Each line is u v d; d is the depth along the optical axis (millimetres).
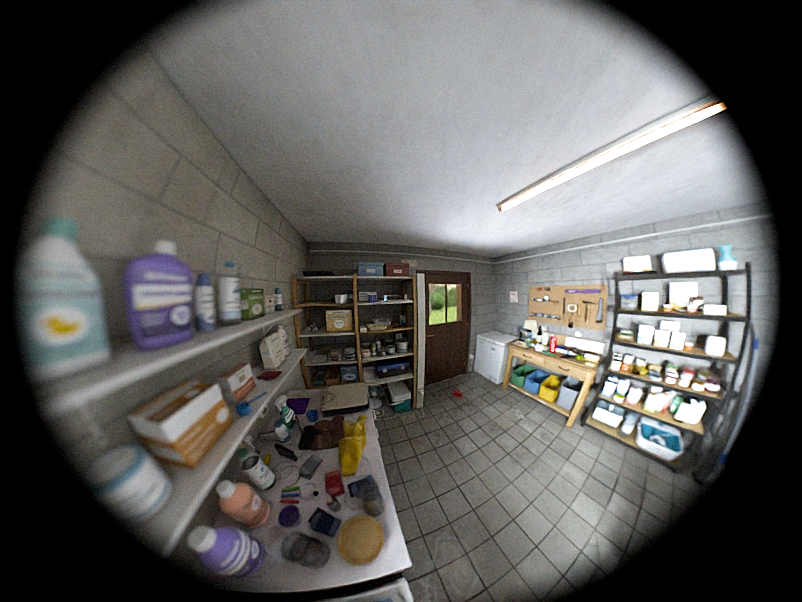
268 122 227
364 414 678
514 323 2043
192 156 158
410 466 709
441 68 131
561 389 936
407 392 1479
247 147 289
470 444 864
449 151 440
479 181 611
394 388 1565
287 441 396
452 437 982
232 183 361
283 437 390
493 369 1832
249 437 292
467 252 2169
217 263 378
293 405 666
